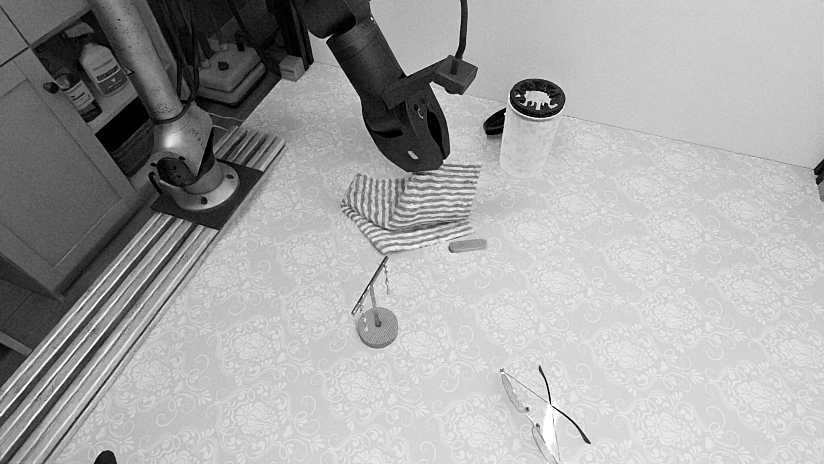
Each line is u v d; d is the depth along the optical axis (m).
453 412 0.604
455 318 0.683
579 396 0.615
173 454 0.579
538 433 0.549
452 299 0.702
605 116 0.915
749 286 0.709
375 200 0.787
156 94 0.614
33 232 1.474
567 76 0.878
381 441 0.585
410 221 0.734
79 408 0.588
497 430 0.591
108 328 0.651
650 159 0.870
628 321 0.677
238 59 2.234
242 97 2.259
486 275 0.726
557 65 0.868
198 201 0.753
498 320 0.680
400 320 0.682
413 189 0.701
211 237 0.747
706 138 0.876
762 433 0.585
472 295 0.705
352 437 0.588
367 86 0.576
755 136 0.840
